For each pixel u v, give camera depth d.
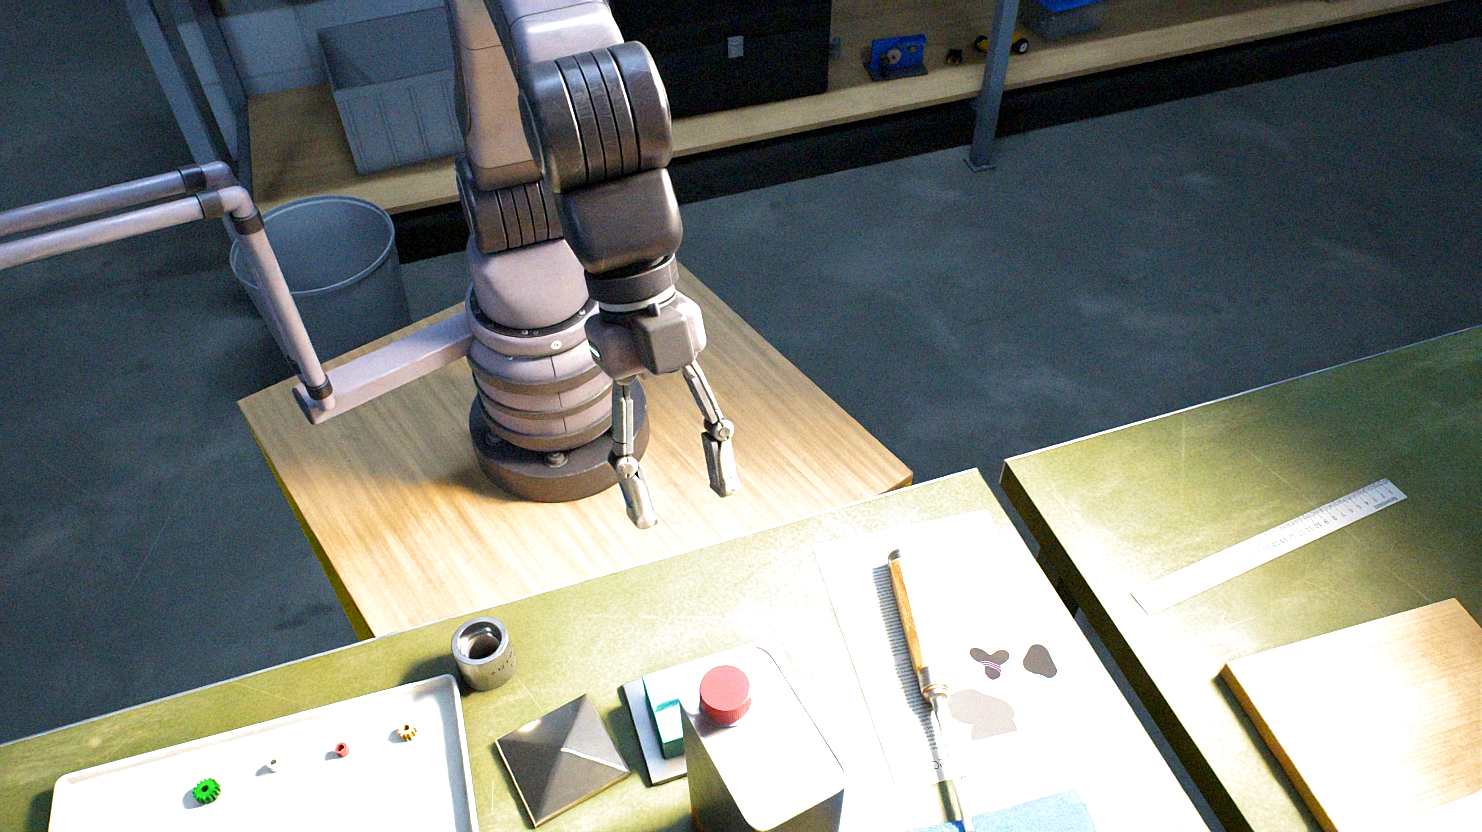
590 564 1.151
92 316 2.492
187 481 2.154
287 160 2.565
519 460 1.191
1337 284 2.527
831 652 0.902
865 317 2.465
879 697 0.872
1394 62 3.207
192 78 3.209
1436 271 2.556
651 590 0.945
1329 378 1.113
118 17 3.471
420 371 1.097
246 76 2.767
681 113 2.662
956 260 2.600
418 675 0.891
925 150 2.918
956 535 0.981
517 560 1.155
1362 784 0.802
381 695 0.863
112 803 0.816
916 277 2.559
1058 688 0.876
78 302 2.526
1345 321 2.441
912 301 2.501
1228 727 0.853
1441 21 3.372
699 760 0.678
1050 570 1.075
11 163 2.917
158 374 2.361
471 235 1.045
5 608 1.955
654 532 1.179
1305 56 3.235
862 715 0.863
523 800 0.813
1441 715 0.839
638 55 0.481
